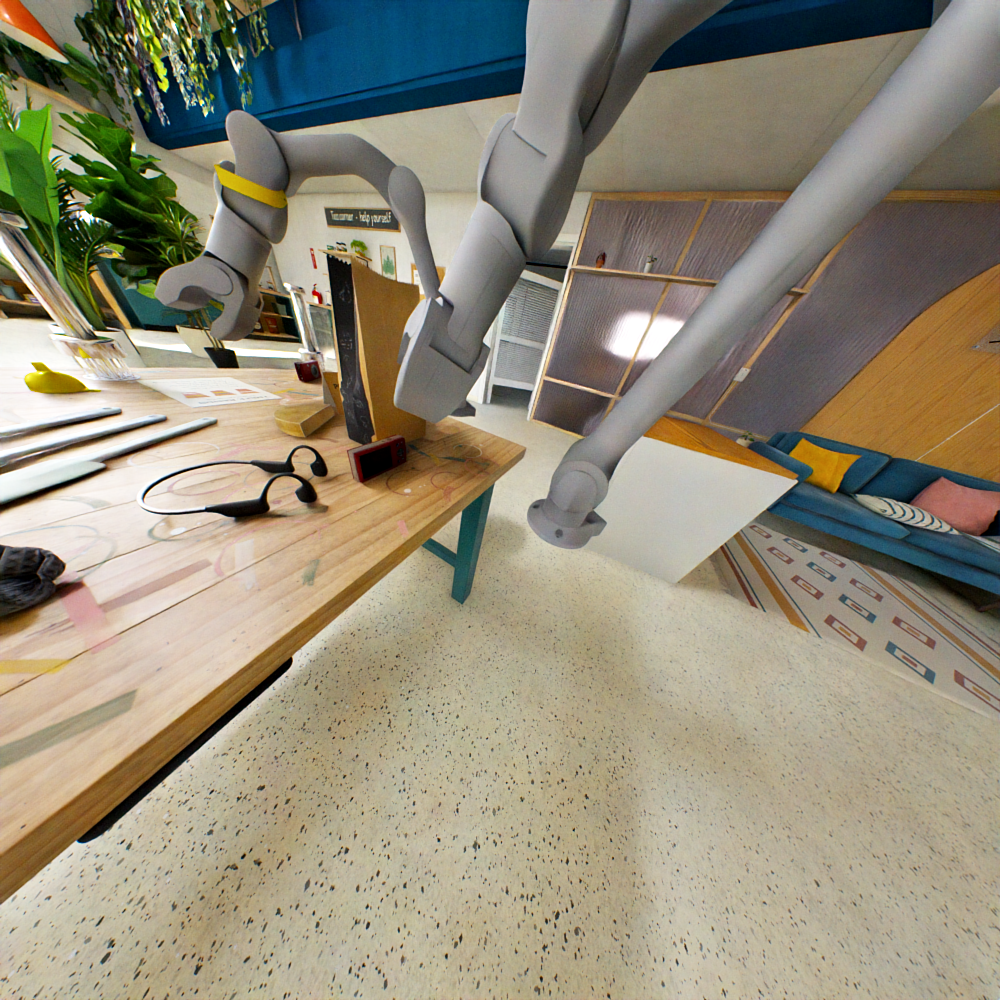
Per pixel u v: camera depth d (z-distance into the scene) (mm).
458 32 1393
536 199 178
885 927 515
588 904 470
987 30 95
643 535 1183
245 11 1877
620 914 468
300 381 671
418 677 716
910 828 654
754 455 986
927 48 105
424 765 576
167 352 2837
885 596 1553
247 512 245
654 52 146
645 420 219
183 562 198
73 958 354
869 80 1081
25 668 133
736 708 819
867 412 1941
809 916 508
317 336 4220
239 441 362
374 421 381
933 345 1672
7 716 119
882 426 1936
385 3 1503
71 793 106
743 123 1367
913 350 1718
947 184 1432
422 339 222
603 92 156
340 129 2165
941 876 592
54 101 2696
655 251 2966
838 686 963
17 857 97
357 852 467
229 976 364
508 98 1539
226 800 486
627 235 2762
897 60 1005
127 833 438
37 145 1472
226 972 366
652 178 1892
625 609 1070
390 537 264
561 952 427
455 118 1774
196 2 1824
